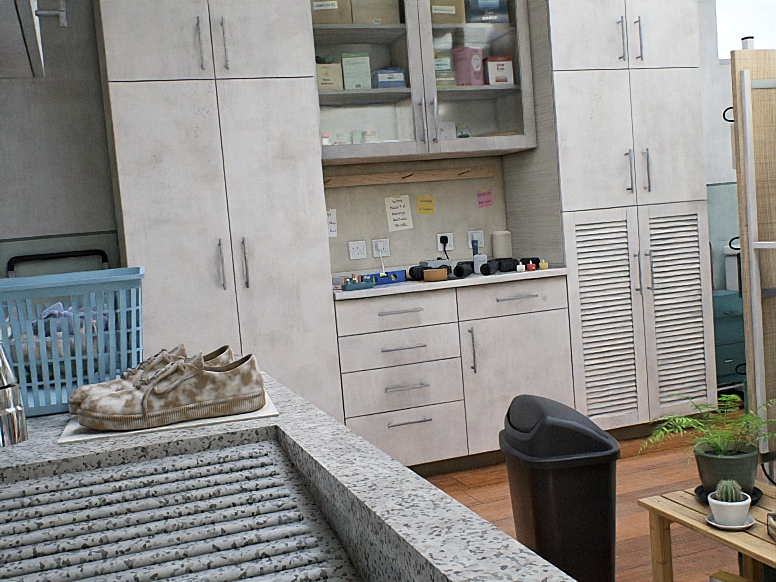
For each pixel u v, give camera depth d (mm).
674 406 4179
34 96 3692
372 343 3652
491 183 4405
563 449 2283
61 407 1246
